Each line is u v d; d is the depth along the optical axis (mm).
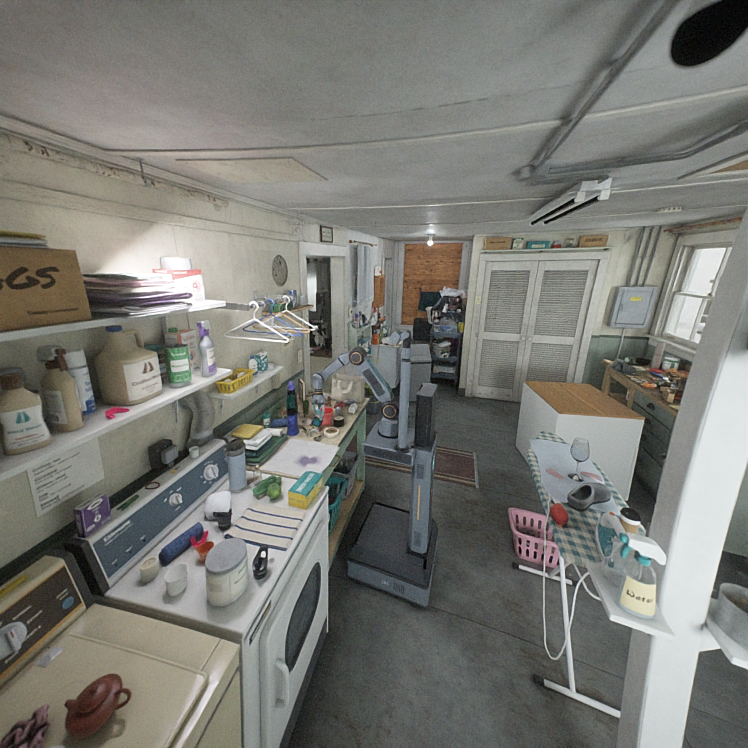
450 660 1901
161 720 930
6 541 1179
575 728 1710
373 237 4974
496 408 4863
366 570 2185
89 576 1246
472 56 638
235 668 1080
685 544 1039
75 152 1251
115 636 1129
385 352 5188
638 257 4296
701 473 981
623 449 3019
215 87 772
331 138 1029
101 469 1408
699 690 1899
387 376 5279
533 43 612
